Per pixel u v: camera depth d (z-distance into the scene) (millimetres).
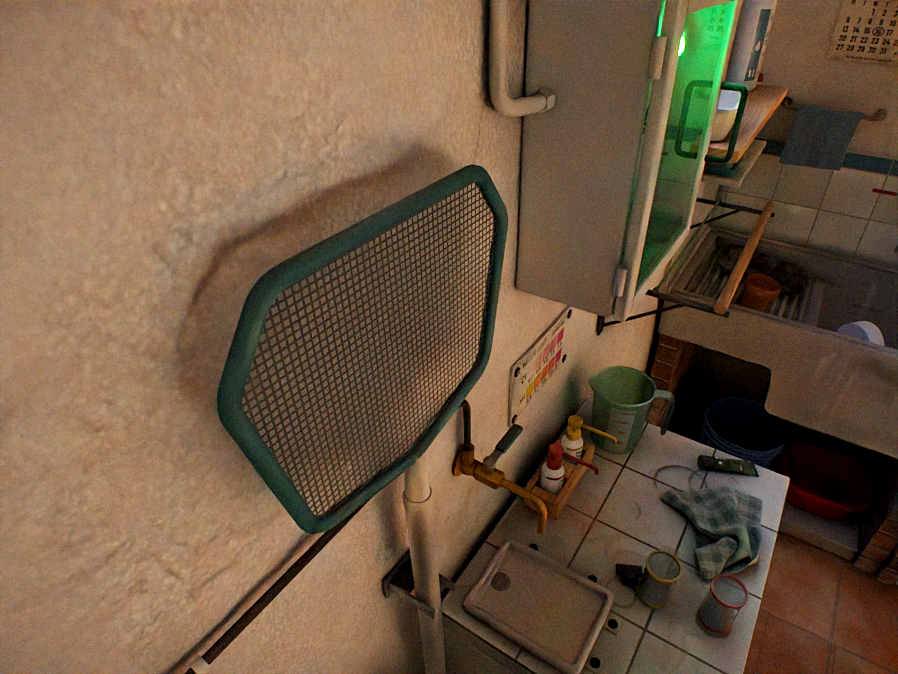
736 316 1577
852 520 1877
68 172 257
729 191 1933
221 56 304
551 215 649
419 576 652
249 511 442
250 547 458
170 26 276
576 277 673
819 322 1915
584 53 534
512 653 798
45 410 284
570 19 525
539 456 1123
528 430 999
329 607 604
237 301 366
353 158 416
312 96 366
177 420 358
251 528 452
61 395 289
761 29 1104
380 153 439
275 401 357
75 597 332
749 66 1145
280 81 341
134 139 278
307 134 373
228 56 308
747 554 875
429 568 642
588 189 605
